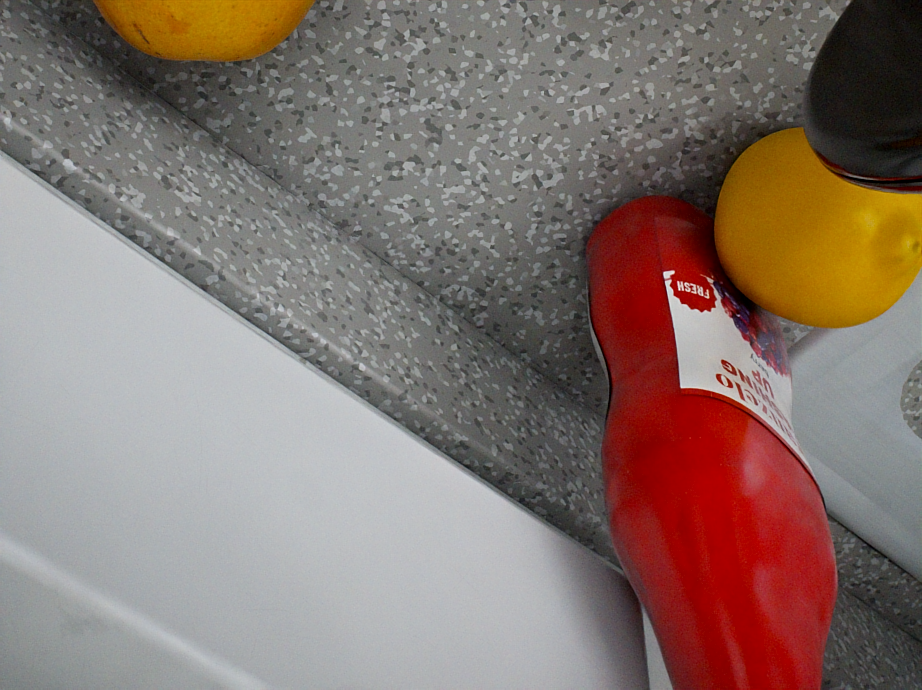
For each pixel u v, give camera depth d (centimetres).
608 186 46.2
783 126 44.7
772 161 41.2
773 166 41.0
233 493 29.7
